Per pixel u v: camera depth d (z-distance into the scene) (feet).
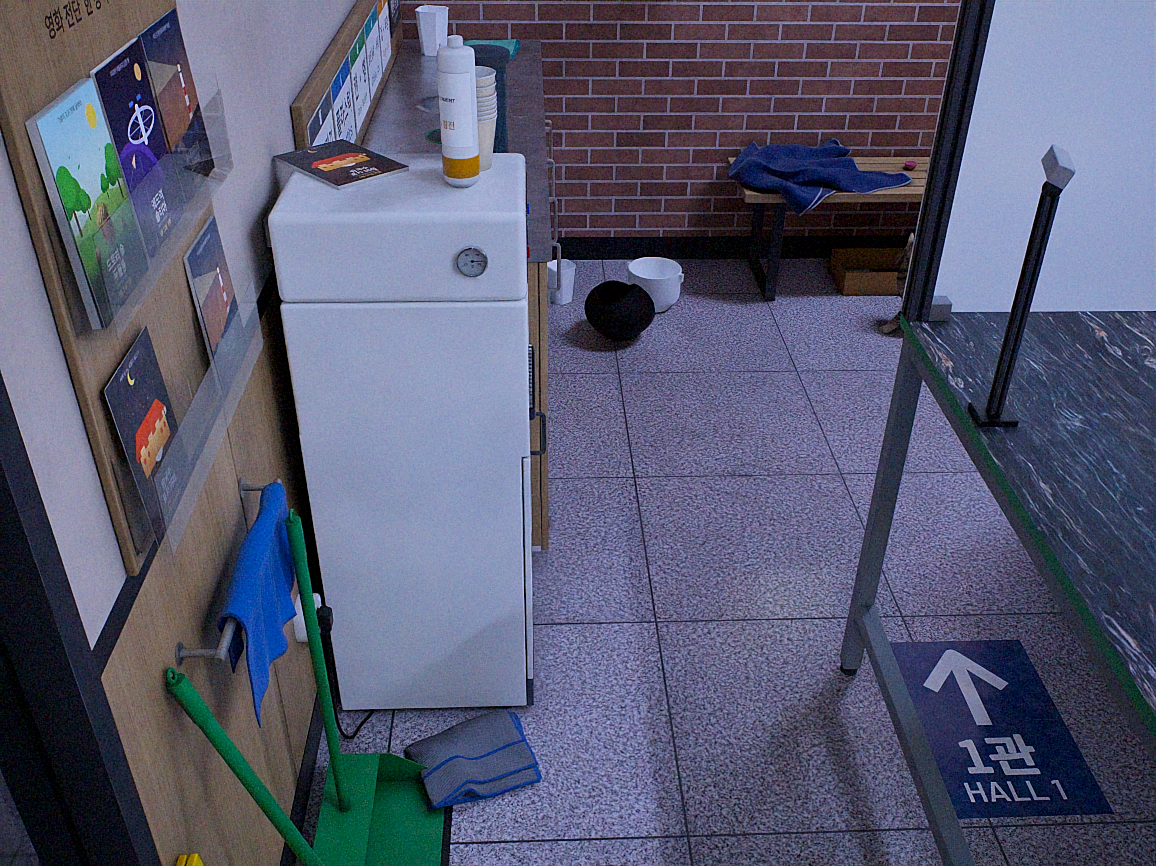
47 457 3.374
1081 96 5.929
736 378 11.870
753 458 10.555
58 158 3.281
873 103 13.517
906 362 6.637
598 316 12.186
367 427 6.386
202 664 4.913
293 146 6.960
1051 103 5.945
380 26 10.504
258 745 5.879
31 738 3.620
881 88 13.418
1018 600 8.854
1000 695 7.964
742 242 14.468
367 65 9.662
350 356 6.120
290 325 5.996
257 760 5.853
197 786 4.814
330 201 5.824
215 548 5.140
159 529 4.046
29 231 3.272
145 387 4.010
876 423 11.124
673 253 14.511
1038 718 7.780
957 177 6.024
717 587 8.946
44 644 3.459
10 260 3.150
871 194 12.706
